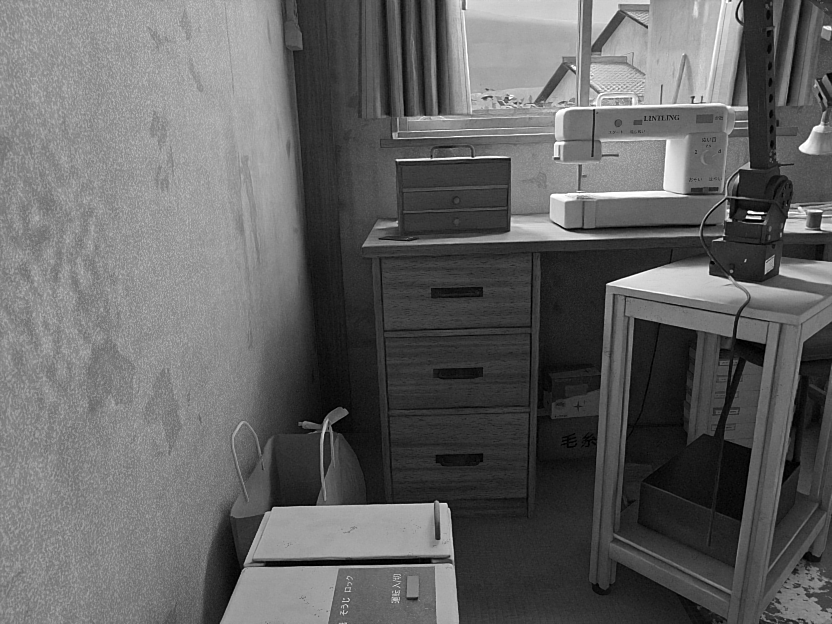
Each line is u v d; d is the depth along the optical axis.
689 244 1.305
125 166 0.716
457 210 1.430
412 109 1.692
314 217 1.819
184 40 0.906
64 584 0.569
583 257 1.857
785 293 0.981
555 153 1.492
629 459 1.785
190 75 0.927
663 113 1.384
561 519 1.513
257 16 1.326
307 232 1.832
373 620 0.656
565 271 1.869
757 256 1.059
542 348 1.939
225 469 1.036
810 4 1.597
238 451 1.110
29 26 0.541
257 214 1.286
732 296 0.973
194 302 0.920
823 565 1.310
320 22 1.671
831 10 1.129
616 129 1.394
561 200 1.447
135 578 0.708
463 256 1.338
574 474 1.716
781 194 1.055
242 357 1.153
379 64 1.654
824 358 1.344
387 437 1.460
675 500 1.163
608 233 1.370
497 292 1.359
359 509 0.849
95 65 0.653
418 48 1.675
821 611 1.179
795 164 1.774
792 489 1.242
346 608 0.674
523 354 1.399
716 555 1.121
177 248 0.862
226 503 1.036
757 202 1.082
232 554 1.057
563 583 1.292
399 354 1.402
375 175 1.795
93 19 0.650
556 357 1.947
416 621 0.652
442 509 0.842
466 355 1.401
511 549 1.408
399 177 1.401
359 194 1.811
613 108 1.387
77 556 0.593
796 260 1.234
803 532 1.208
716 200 1.404
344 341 1.926
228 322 1.077
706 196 1.405
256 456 1.225
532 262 1.346
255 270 1.259
